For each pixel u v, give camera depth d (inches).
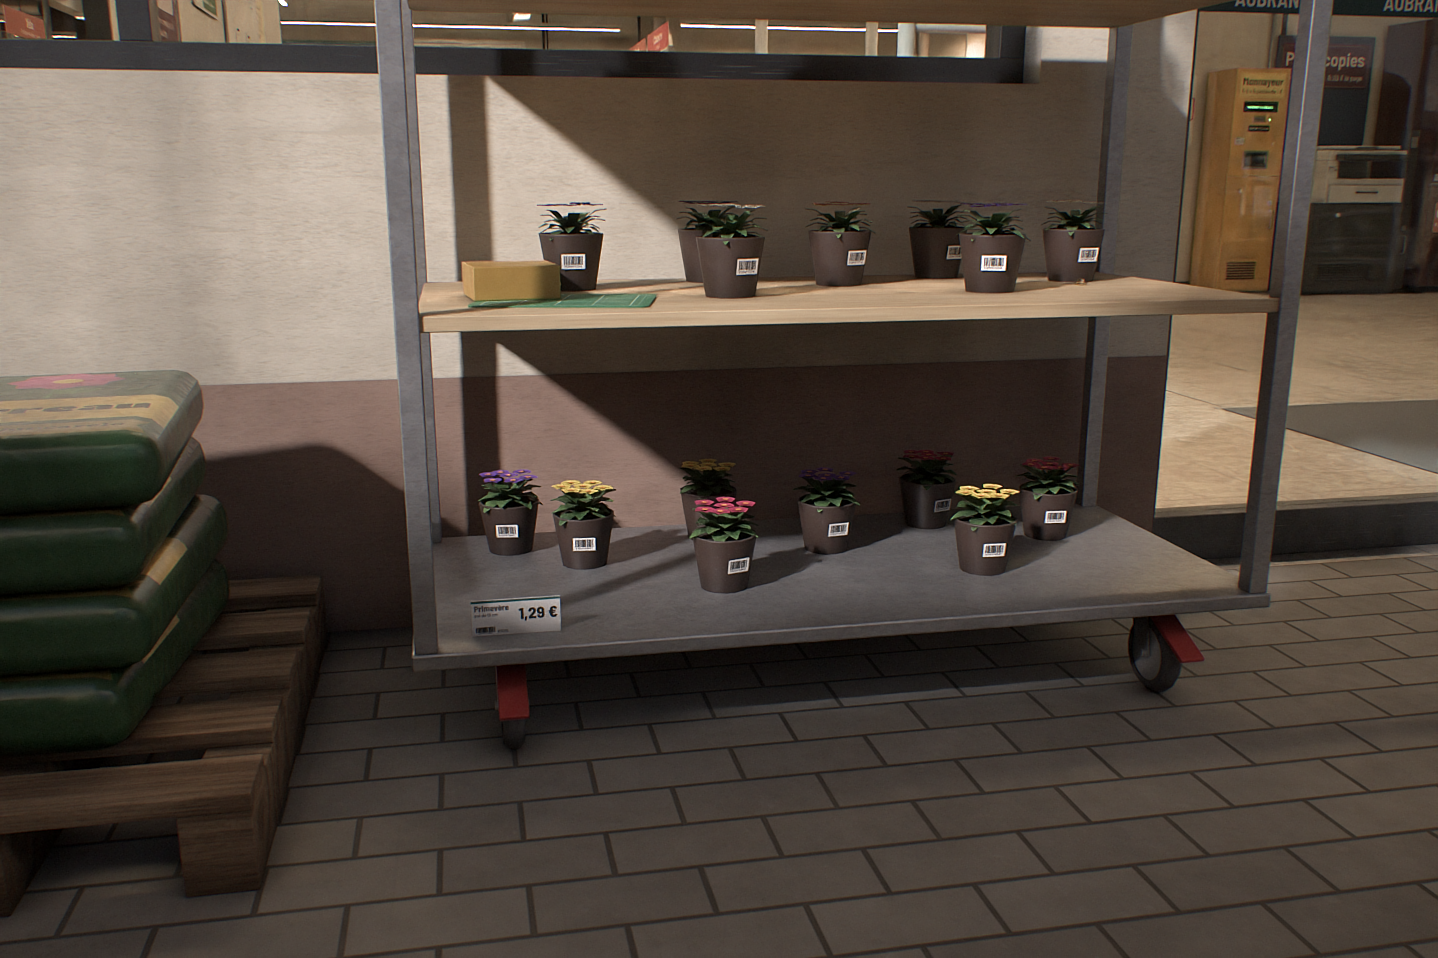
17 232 77.20
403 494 85.83
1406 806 62.90
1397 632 86.98
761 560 79.72
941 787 64.88
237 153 78.66
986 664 81.28
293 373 82.52
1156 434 96.51
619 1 72.31
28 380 70.68
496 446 86.34
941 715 73.57
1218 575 76.69
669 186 84.57
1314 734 71.04
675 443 88.88
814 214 87.05
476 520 87.30
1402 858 58.09
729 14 78.07
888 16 79.05
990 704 75.10
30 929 52.63
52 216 77.38
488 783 65.32
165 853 58.56
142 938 52.01
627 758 68.13
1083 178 90.42
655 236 85.19
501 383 85.37
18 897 54.49
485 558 80.16
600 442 87.76
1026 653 83.16
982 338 91.79
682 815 62.03
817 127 85.65
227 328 81.02
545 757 68.25
